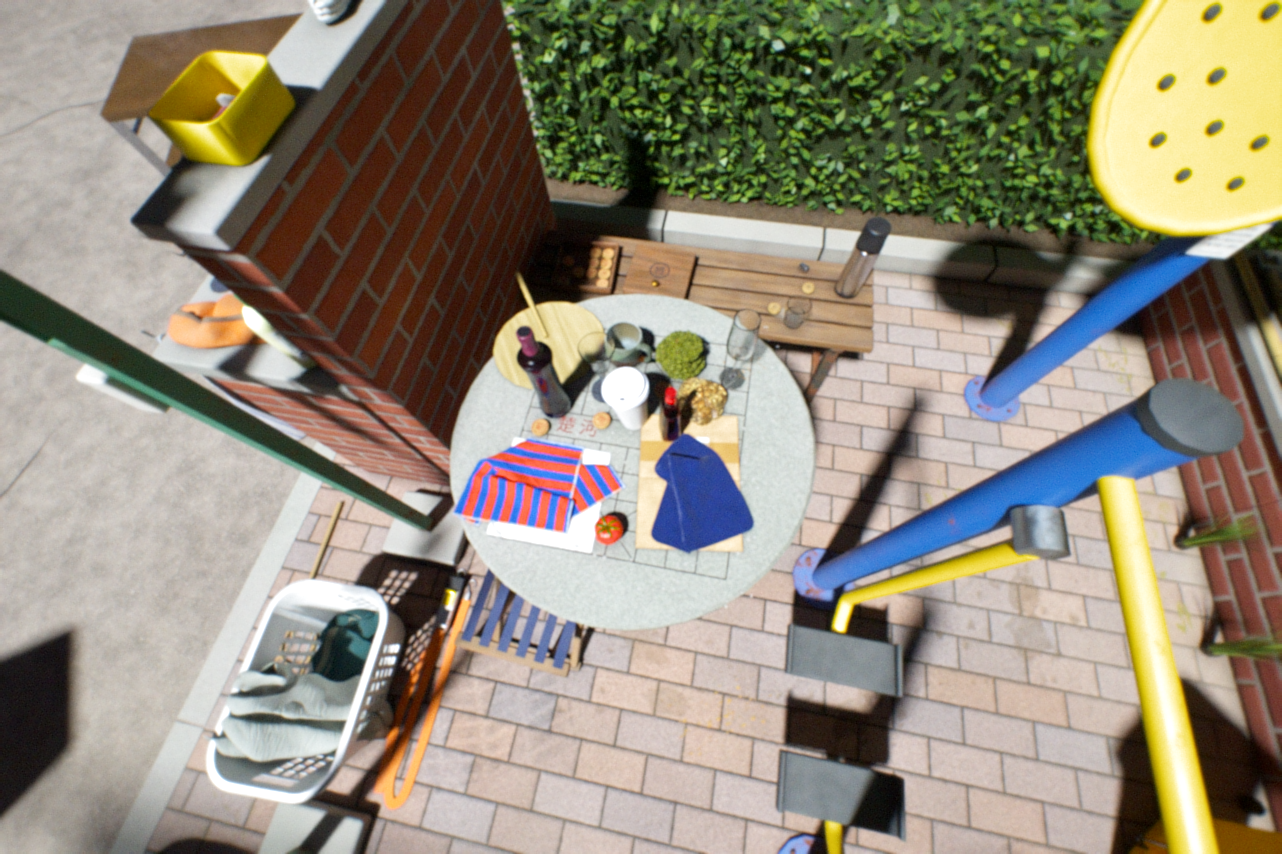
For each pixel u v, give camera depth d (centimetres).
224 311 108.9
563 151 214.5
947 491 172.5
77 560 172.4
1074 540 164.2
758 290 158.3
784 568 163.4
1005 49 156.5
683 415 105.8
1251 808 130.9
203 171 66.0
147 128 272.7
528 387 111.8
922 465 176.8
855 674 131.6
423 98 97.6
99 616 164.2
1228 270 166.0
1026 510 67.4
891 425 183.7
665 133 199.1
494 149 128.9
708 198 221.0
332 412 126.3
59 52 307.5
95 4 330.5
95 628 162.6
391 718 146.9
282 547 171.7
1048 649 150.9
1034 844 131.6
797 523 97.3
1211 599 155.3
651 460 103.4
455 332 124.2
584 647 155.4
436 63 99.8
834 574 140.8
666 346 107.5
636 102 189.1
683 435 104.9
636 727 145.9
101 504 180.8
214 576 168.5
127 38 311.7
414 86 94.4
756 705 147.2
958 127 177.0
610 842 134.8
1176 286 184.5
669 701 148.4
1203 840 42.3
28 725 151.3
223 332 108.8
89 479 185.2
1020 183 190.1
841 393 189.9
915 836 133.1
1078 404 184.8
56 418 196.8
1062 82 160.6
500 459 103.1
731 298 157.1
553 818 137.4
